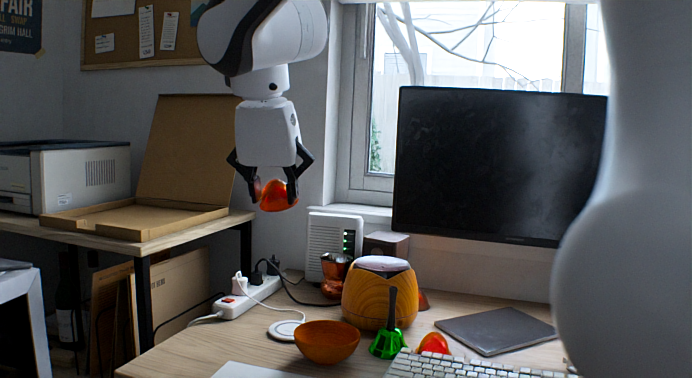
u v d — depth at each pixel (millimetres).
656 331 153
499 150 991
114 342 1160
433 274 1302
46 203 1168
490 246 1231
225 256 1509
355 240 1235
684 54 196
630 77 223
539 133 960
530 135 967
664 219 160
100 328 1212
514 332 988
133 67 1512
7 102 1438
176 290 1262
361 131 1422
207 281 1402
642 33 217
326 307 1129
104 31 1540
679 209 159
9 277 850
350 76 1403
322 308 1121
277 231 1436
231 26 538
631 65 224
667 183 170
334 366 846
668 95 197
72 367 1257
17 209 1194
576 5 1183
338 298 1174
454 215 1040
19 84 1473
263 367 828
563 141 947
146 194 1421
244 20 525
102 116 1602
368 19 1368
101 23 1541
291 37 598
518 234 1002
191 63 1436
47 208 1172
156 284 1181
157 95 1513
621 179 193
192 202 1369
